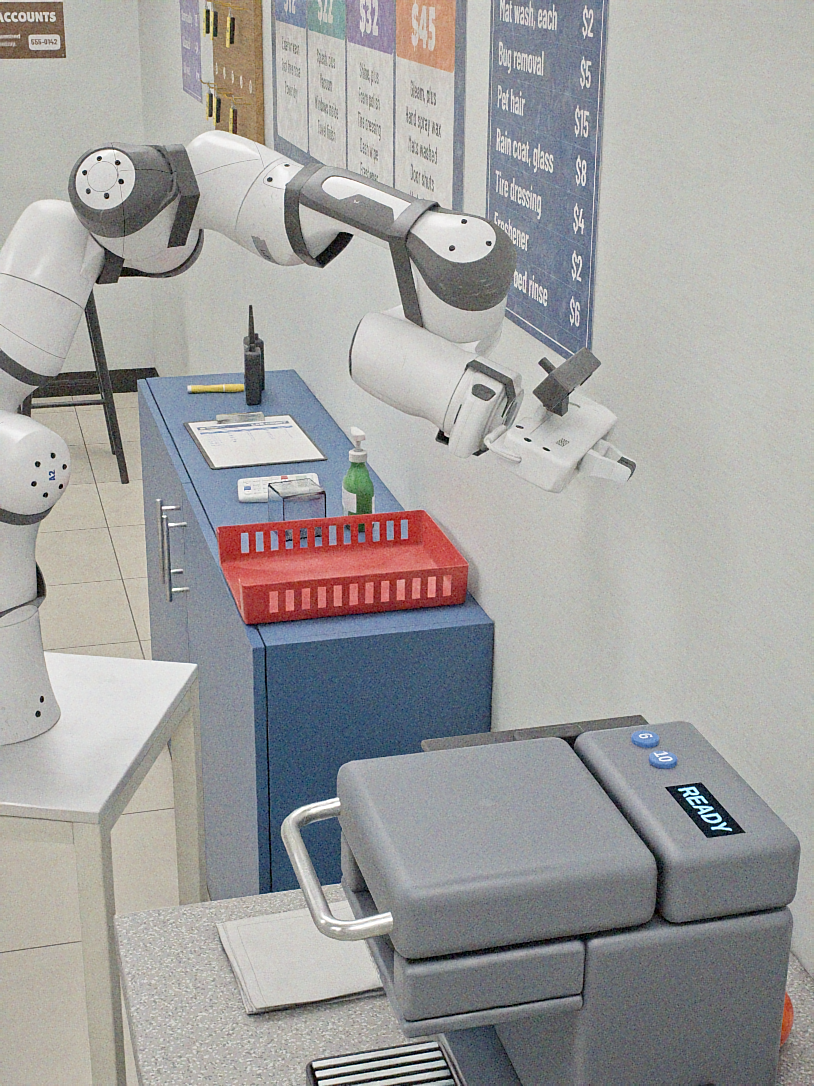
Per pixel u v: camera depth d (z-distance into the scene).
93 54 6.251
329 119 3.179
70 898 3.251
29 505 1.762
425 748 1.357
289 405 3.474
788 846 1.153
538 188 2.058
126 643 4.400
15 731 1.892
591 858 1.126
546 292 2.062
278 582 2.372
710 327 1.615
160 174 1.752
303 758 2.400
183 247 1.858
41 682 1.917
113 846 3.435
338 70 3.069
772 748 1.562
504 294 1.667
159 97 5.808
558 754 1.266
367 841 1.165
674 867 1.135
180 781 2.130
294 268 3.661
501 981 1.127
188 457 3.132
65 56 6.225
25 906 3.224
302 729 2.383
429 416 1.684
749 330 1.534
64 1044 2.829
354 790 1.217
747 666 1.599
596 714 2.022
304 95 3.387
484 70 2.233
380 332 1.680
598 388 1.922
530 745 1.280
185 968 1.521
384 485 2.985
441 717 2.437
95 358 5.765
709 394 1.630
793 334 1.452
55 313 1.809
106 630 4.479
